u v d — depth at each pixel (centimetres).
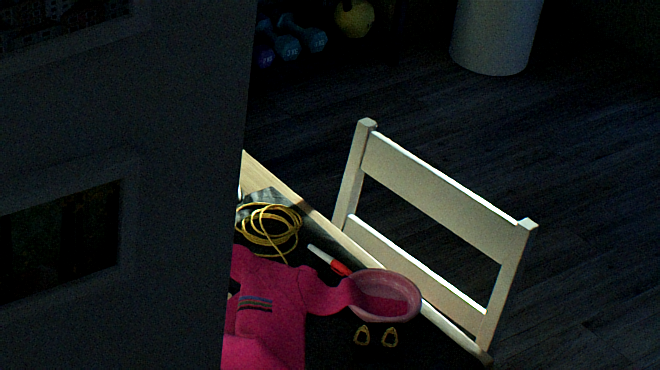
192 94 92.5
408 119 375.8
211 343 109.4
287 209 207.9
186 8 87.8
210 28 90.1
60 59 83.7
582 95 392.6
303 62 379.3
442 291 204.5
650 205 340.5
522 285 308.0
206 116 94.5
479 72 401.5
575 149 364.4
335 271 194.6
